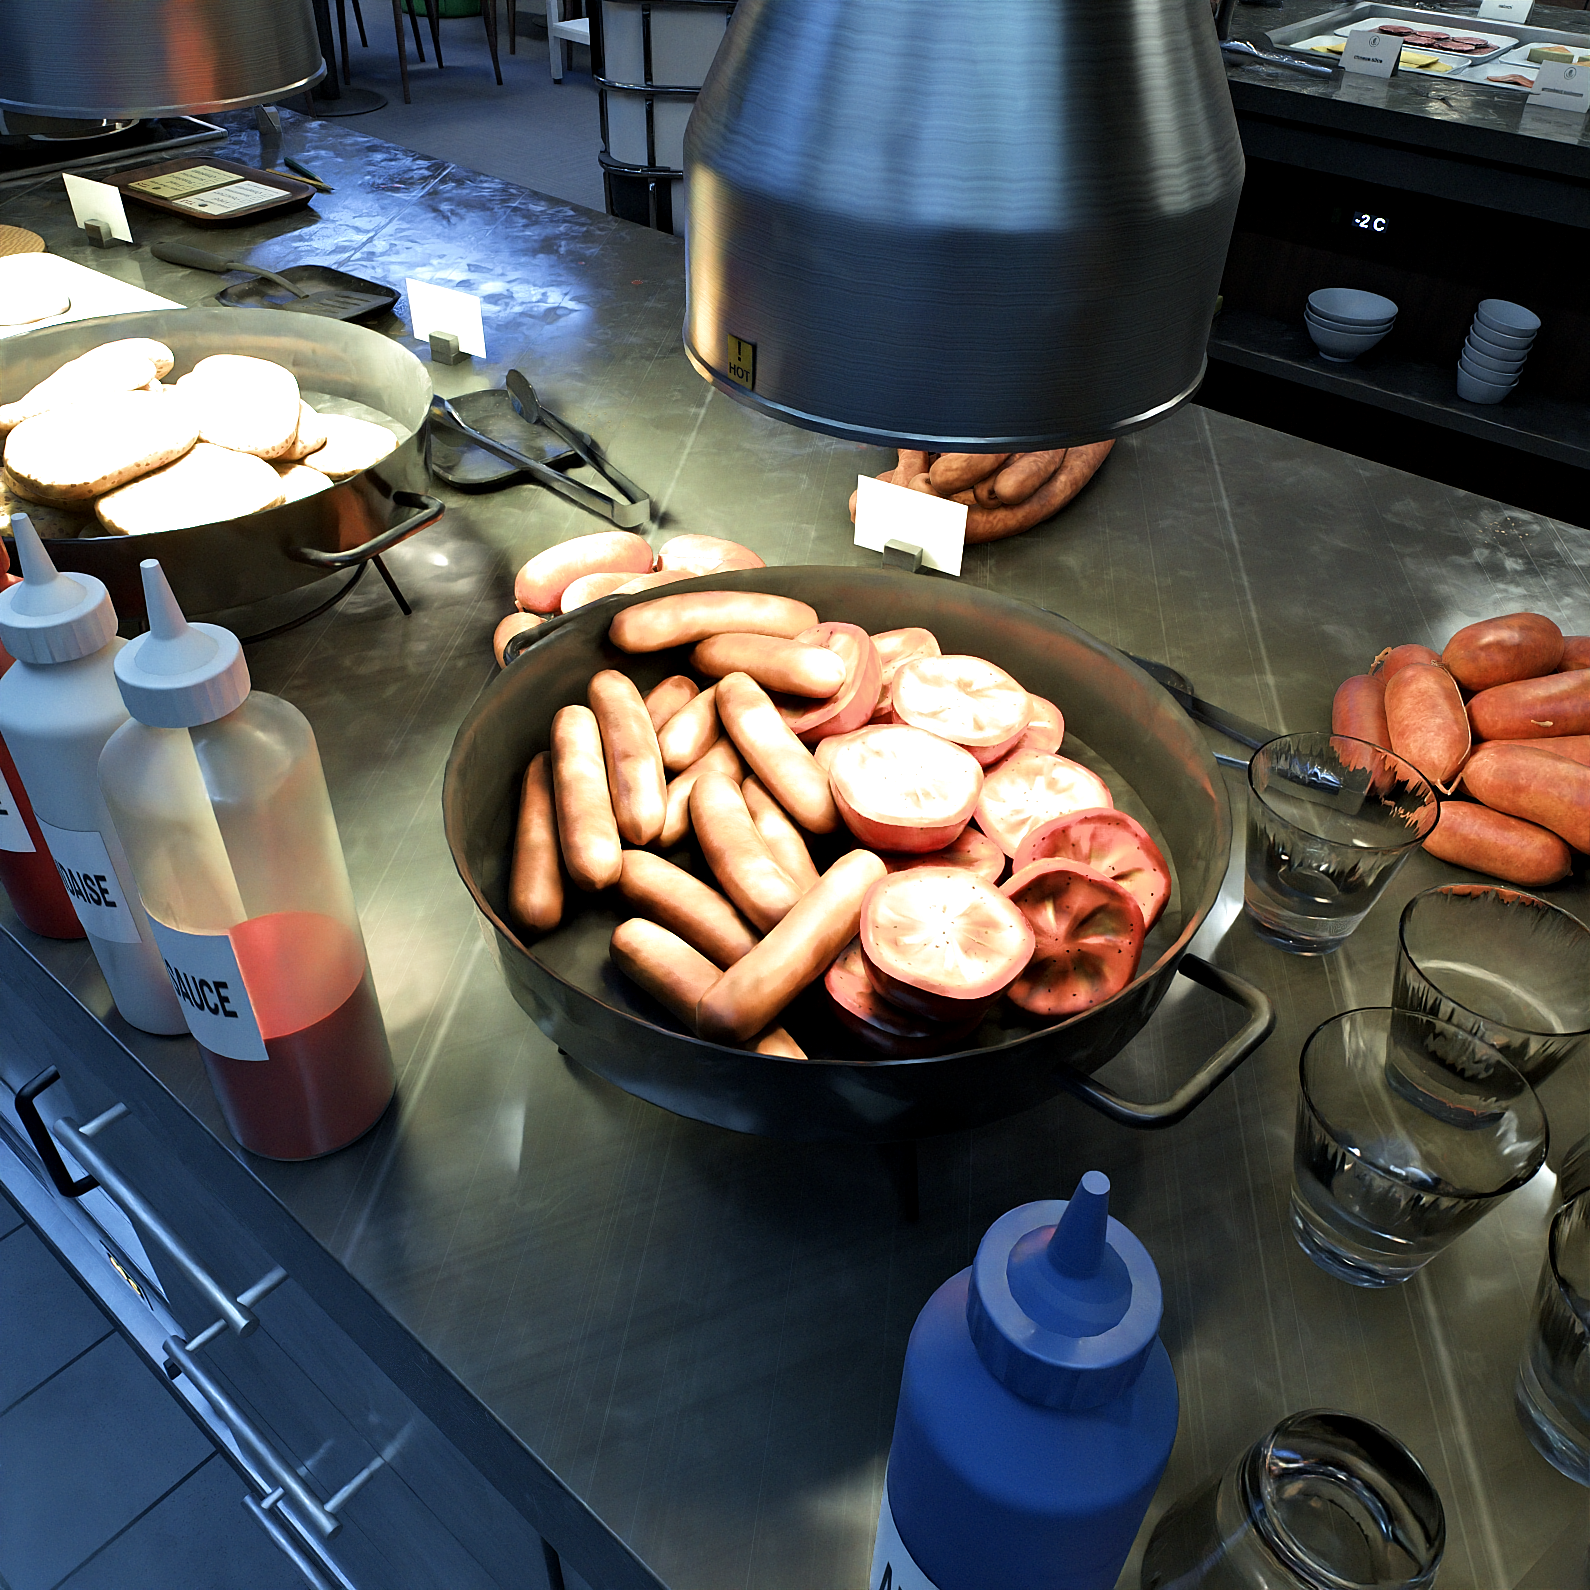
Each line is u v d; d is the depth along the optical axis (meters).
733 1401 0.519
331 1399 0.850
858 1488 0.496
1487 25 2.657
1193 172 0.384
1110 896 0.524
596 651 0.672
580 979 0.550
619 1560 0.488
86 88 0.647
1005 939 0.500
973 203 0.365
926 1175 0.599
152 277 1.409
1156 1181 0.600
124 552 0.715
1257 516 1.079
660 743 0.622
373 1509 0.943
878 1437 0.510
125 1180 0.763
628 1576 0.491
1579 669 0.782
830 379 0.403
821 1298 0.552
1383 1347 0.544
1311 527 1.068
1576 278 2.240
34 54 0.639
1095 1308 0.287
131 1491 1.373
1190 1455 0.508
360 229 1.545
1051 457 1.009
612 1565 0.498
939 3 0.355
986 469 0.978
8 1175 1.533
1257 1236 0.580
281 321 0.951
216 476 0.793
